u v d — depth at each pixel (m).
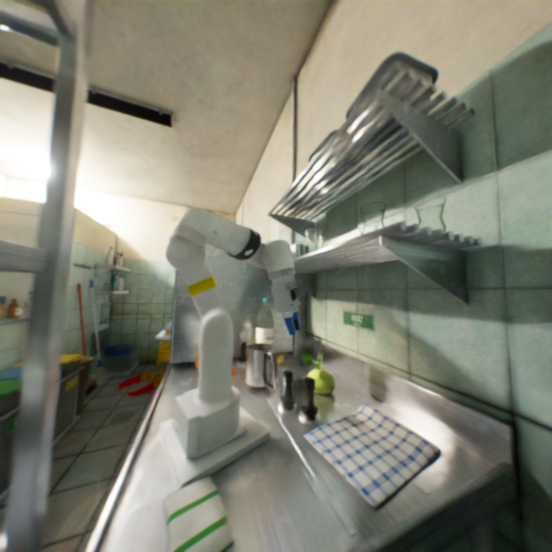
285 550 0.258
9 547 0.223
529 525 0.351
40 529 0.244
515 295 0.379
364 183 0.705
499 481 0.343
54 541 0.919
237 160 2.285
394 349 0.608
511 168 0.392
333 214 0.929
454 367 0.464
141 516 0.293
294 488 0.340
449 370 0.473
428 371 0.515
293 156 1.351
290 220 1.014
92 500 1.100
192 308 0.915
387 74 0.358
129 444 1.504
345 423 0.502
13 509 0.226
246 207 2.926
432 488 0.345
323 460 0.398
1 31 1.177
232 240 0.471
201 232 0.457
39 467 0.238
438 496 0.331
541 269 0.351
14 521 0.226
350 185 0.725
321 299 0.990
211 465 0.363
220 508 0.291
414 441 0.433
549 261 0.343
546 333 0.343
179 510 0.286
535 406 0.350
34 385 0.239
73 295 2.157
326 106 1.029
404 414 0.556
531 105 0.371
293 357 1.033
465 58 0.472
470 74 0.462
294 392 0.668
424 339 0.528
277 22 1.112
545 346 0.343
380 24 0.719
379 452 0.414
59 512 1.038
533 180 0.365
